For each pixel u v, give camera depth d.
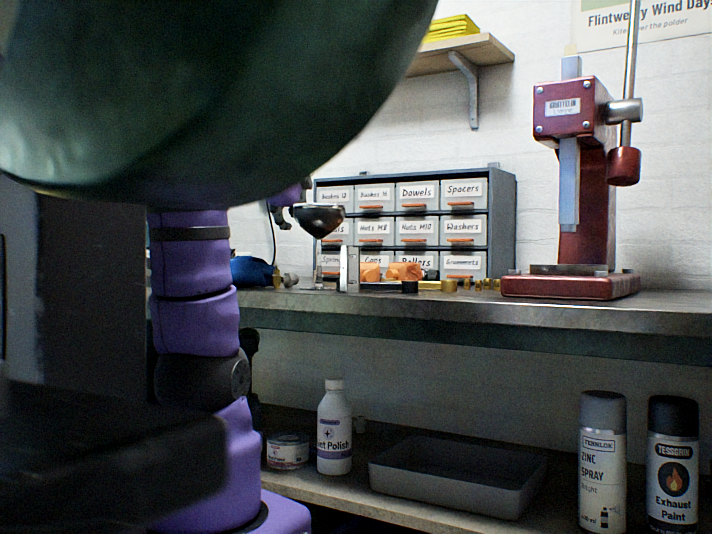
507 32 1.467
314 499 1.111
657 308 0.808
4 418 0.091
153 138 0.175
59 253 0.529
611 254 1.128
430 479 1.054
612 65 1.355
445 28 1.379
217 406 0.763
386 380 1.637
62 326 0.532
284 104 0.177
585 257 1.104
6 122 0.209
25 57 0.204
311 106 0.185
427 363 1.578
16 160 0.207
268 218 1.824
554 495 1.108
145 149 0.177
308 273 1.756
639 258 1.333
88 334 0.555
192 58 0.168
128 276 0.592
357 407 1.682
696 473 0.919
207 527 0.741
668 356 0.822
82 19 0.190
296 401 1.783
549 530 0.968
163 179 0.186
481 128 1.500
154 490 0.081
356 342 1.681
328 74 0.179
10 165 0.209
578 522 0.982
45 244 0.518
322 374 1.737
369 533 1.253
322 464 1.196
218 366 0.759
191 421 0.090
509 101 1.466
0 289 0.531
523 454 1.177
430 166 1.567
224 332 0.760
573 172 1.011
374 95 0.202
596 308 0.821
